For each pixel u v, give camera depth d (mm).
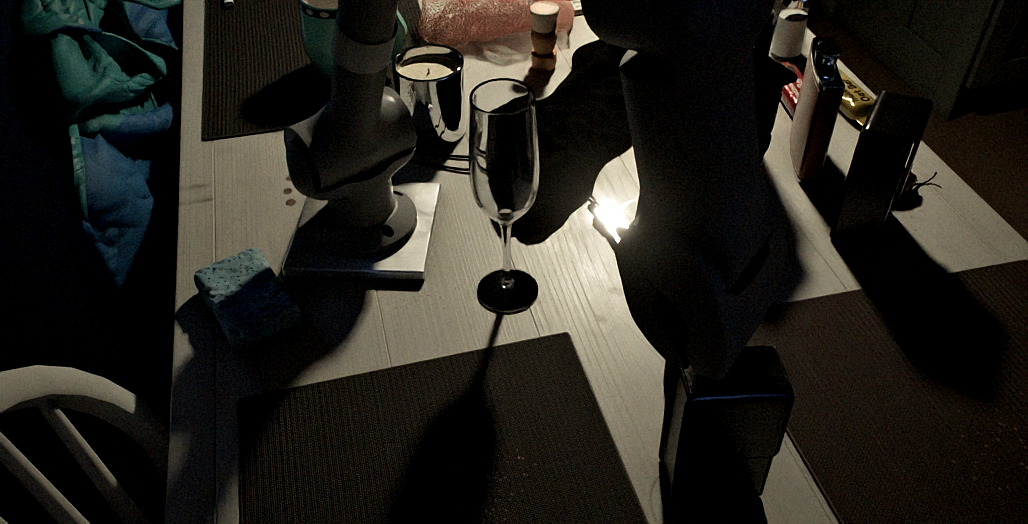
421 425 749
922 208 925
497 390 772
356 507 696
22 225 2151
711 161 463
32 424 1723
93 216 959
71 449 761
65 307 1947
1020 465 703
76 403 775
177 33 1407
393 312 848
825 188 954
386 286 874
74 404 774
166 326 1097
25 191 2246
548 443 731
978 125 2283
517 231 920
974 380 763
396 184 970
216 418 767
